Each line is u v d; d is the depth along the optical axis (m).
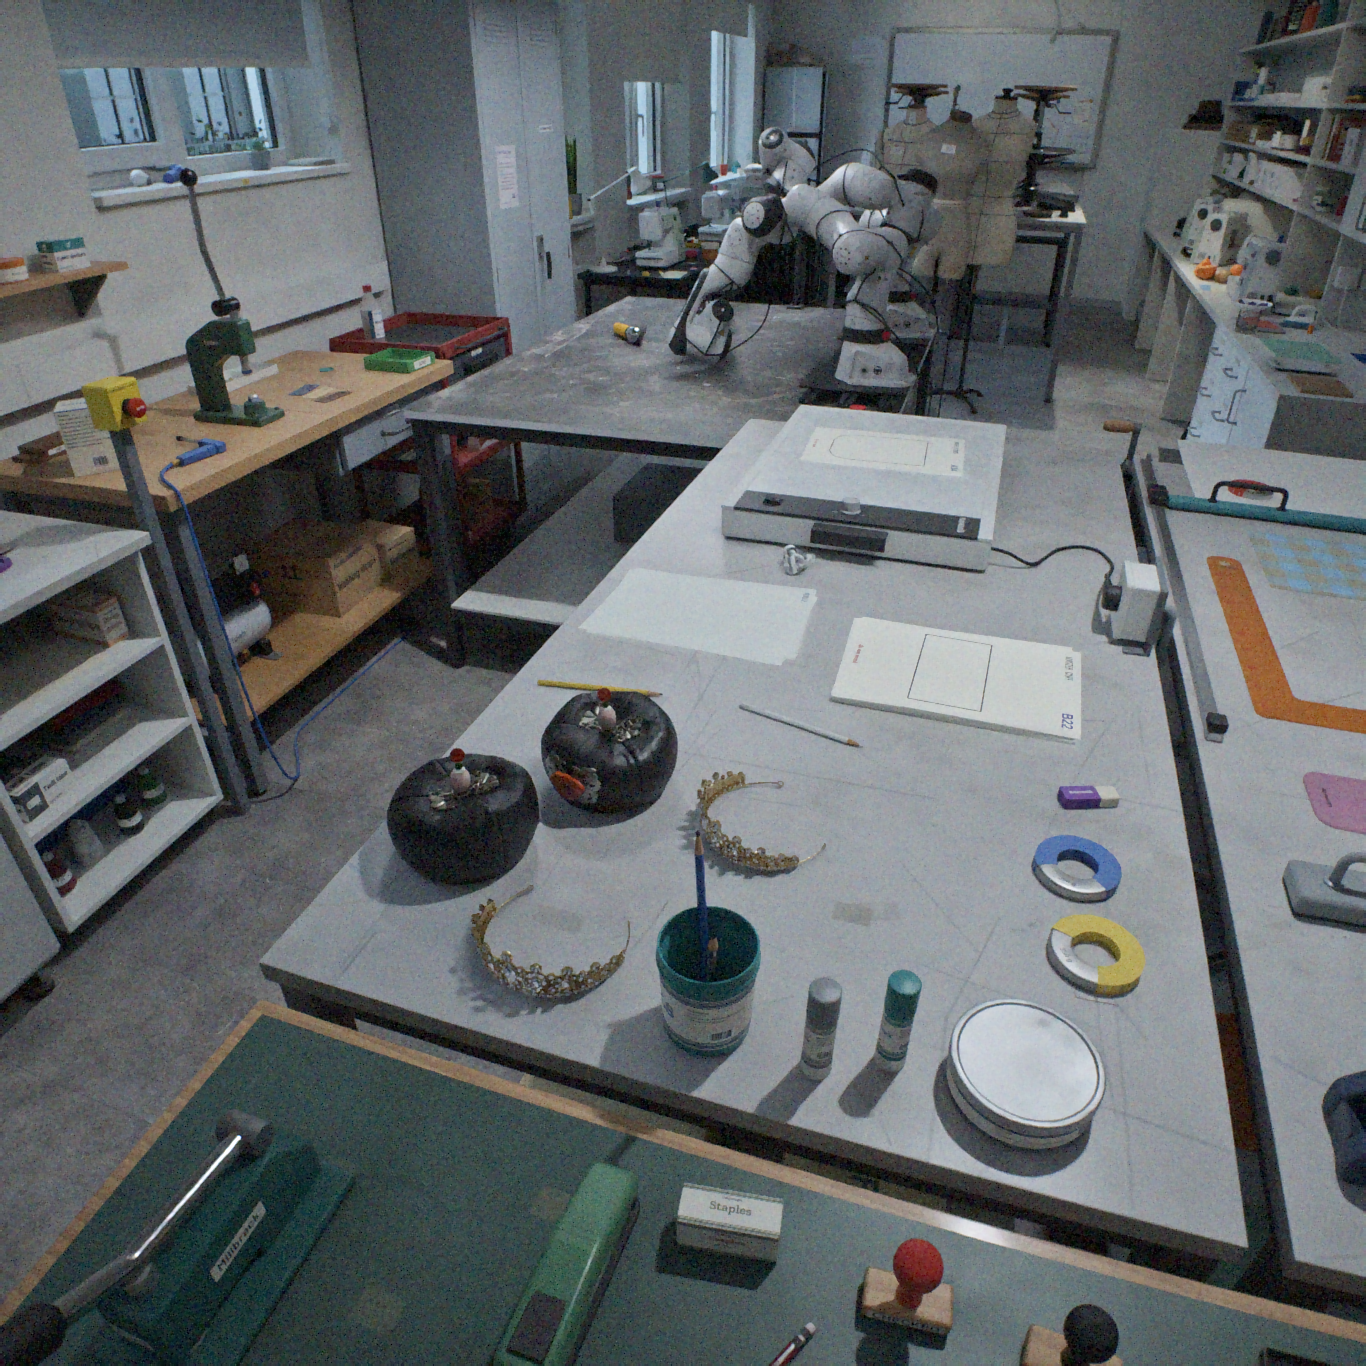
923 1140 0.682
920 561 1.499
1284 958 0.820
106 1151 1.616
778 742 1.102
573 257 5.318
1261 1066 0.728
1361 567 1.503
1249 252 4.380
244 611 2.588
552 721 1.019
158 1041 1.815
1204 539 1.596
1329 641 1.299
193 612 2.160
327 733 2.701
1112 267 7.874
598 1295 0.604
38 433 2.324
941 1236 0.641
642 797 0.980
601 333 3.324
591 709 1.029
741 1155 0.695
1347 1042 0.744
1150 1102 0.704
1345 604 1.394
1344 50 4.151
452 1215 0.655
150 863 2.210
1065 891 0.884
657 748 0.977
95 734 2.110
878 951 0.835
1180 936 0.844
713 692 1.192
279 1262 0.614
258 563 2.860
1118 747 1.090
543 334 3.880
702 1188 0.637
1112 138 7.385
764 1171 0.684
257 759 2.415
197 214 2.132
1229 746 1.090
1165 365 5.932
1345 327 3.991
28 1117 1.667
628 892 0.898
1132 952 0.814
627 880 0.912
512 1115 0.722
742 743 1.100
